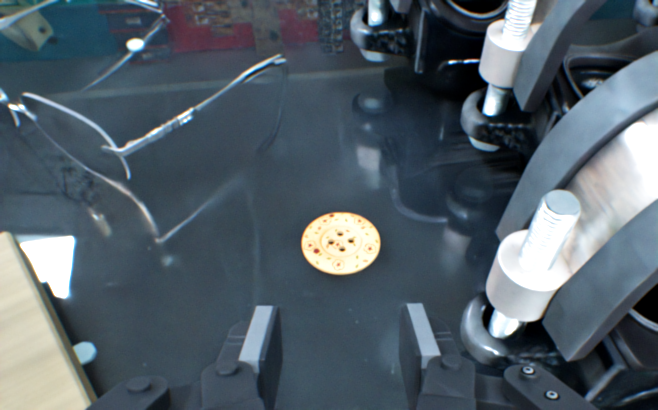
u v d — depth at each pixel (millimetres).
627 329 187
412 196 306
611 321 160
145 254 272
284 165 313
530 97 242
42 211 283
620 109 157
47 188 292
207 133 324
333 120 338
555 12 223
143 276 264
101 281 261
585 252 166
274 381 154
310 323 255
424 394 112
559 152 170
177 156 312
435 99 356
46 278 260
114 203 289
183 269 268
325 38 387
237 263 272
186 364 240
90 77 347
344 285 269
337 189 305
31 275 232
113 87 342
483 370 247
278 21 396
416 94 358
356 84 360
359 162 319
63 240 273
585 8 210
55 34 370
